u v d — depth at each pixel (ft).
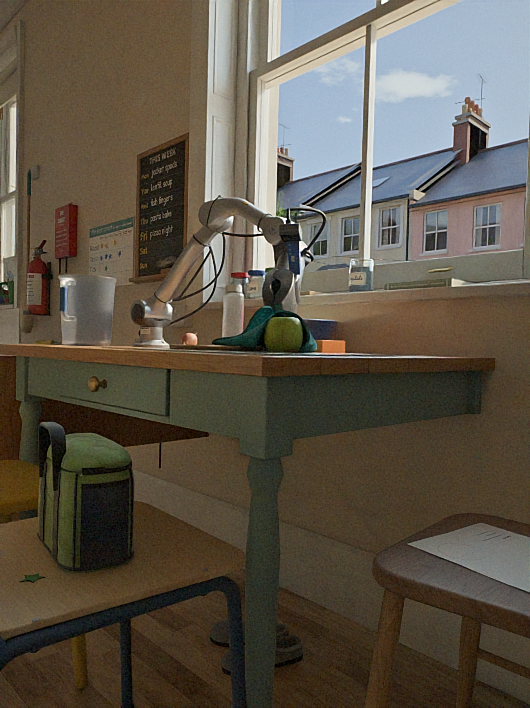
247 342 3.459
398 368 3.231
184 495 6.960
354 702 3.888
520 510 4.035
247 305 6.041
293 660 4.332
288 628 4.629
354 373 2.935
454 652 4.326
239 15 6.920
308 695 3.950
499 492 4.145
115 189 8.343
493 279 4.653
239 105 6.916
